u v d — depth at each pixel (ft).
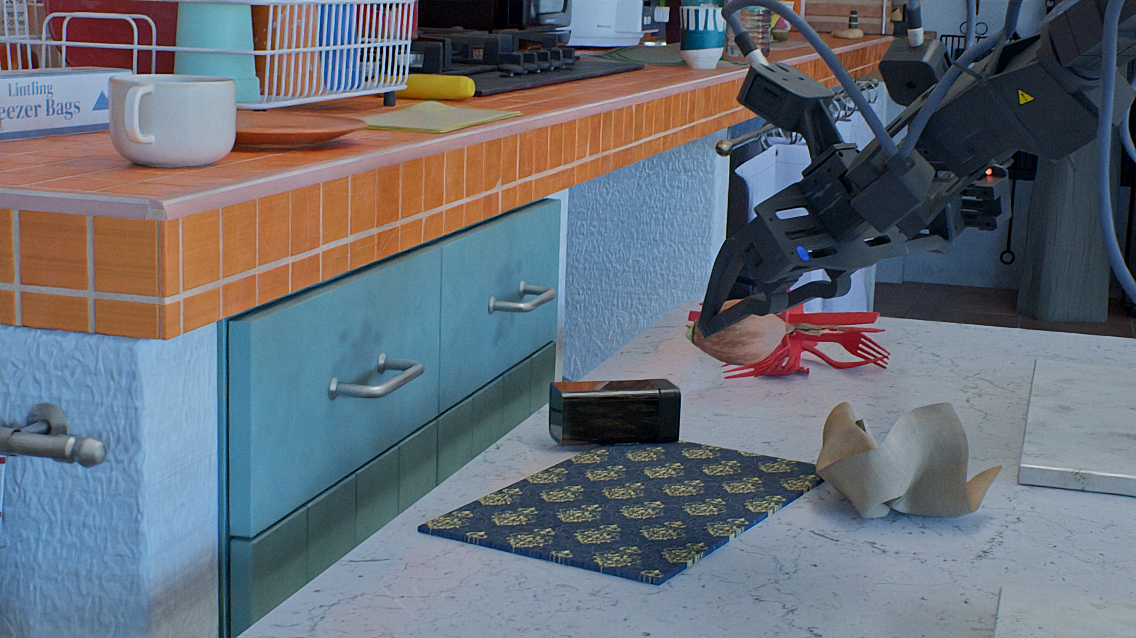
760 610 3.394
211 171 3.989
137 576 3.632
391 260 4.713
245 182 3.822
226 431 3.909
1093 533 3.950
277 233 3.971
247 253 3.834
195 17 5.063
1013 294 20.448
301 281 4.122
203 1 4.972
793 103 3.515
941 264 20.978
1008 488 4.284
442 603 3.373
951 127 3.295
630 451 4.451
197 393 3.767
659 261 9.388
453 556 3.646
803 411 4.985
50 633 3.719
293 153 4.426
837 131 3.540
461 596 3.414
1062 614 3.275
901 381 5.407
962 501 3.911
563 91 7.167
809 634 3.277
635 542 3.735
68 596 3.690
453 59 8.443
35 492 3.667
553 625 3.279
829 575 3.609
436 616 3.304
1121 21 2.932
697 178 9.249
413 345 4.826
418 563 3.596
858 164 3.383
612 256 9.458
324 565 4.351
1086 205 18.907
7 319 3.612
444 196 5.038
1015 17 3.187
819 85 3.622
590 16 11.077
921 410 3.898
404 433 4.817
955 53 20.401
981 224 4.159
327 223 4.242
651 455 4.420
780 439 4.671
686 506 4.002
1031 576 3.645
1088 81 3.074
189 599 3.813
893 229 3.719
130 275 3.512
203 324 3.663
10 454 3.499
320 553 4.320
